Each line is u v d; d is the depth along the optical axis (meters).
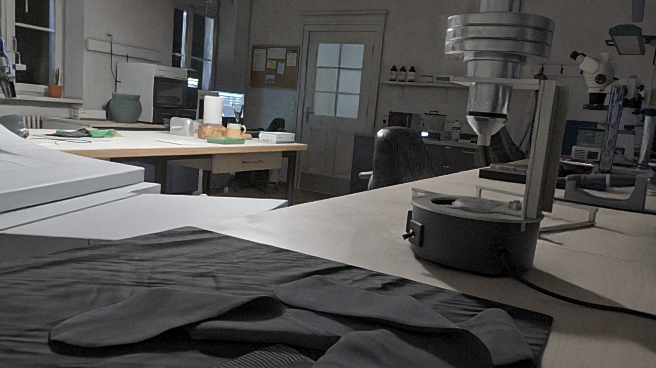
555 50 5.473
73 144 2.228
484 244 0.504
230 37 7.192
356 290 0.427
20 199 0.927
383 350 0.311
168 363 0.291
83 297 0.374
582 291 0.497
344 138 6.777
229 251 0.519
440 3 6.029
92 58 5.369
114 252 0.484
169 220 0.869
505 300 0.451
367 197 0.938
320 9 6.808
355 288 0.431
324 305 0.384
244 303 0.348
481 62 0.525
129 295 0.384
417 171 1.522
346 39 6.654
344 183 6.818
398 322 0.346
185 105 5.685
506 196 1.118
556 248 0.667
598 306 0.449
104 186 1.163
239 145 2.953
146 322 0.335
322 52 6.861
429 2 6.091
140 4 5.775
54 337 0.305
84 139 2.461
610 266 0.601
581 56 2.637
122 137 2.787
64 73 5.451
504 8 0.517
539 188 0.496
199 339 0.319
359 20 6.522
